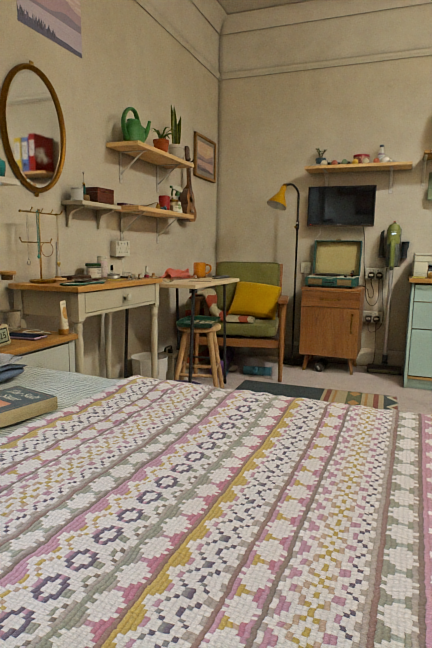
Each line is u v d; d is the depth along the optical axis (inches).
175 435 31.34
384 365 141.19
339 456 28.57
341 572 18.24
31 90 79.03
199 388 39.85
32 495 23.42
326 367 146.86
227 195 159.49
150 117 116.29
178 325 109.36
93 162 96.55
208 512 22.23
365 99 140.25
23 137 78.13
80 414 34.79
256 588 17.18
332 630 15.32
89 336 99.45
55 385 43.40
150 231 120.27
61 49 85.55
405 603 16.57
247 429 32.49
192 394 38.73
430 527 21.23
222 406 36.40
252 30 149.23
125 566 18.32
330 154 145.88
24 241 76.42
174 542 19.84
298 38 144.65
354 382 130.48
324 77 143.50
